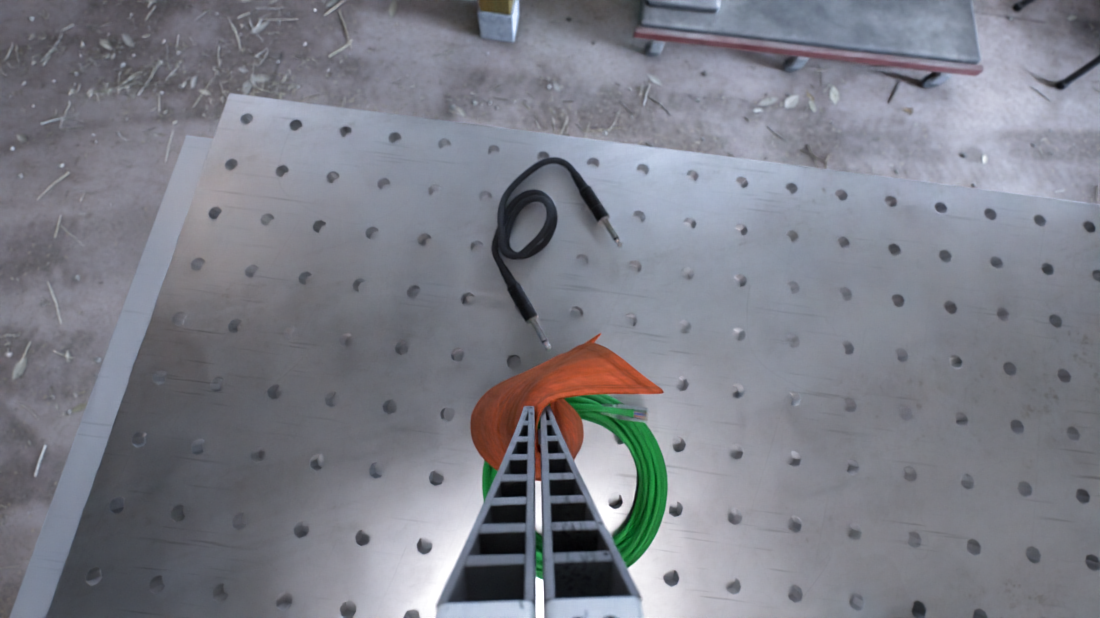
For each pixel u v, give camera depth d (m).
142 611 0.332
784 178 0.435
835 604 0.346
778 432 0.377
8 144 1.184
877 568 0.353
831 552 0.355
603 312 0.397
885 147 1.258
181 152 0.427
